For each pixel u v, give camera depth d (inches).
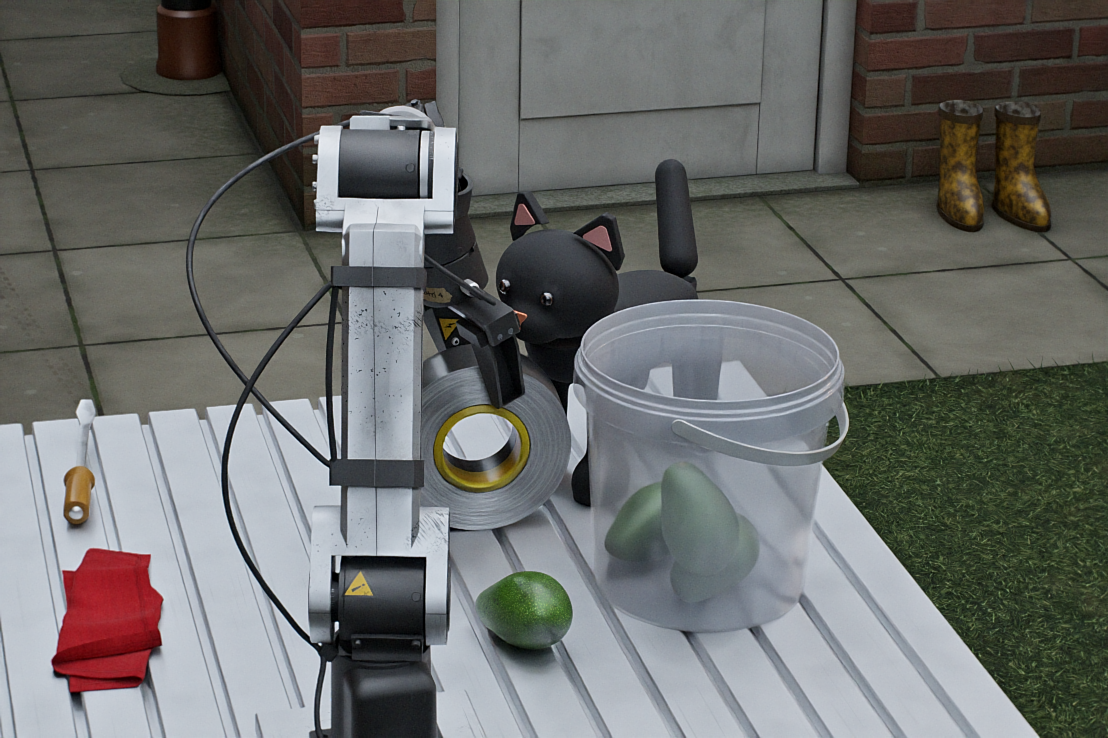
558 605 77.68
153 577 82.74
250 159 209.78
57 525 85.84
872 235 196.74
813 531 87.46
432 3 191.29
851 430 165.39
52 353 174.09
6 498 87.55
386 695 69.21
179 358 173.71
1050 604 145.01
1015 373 173.93
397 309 68.62
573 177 203.45
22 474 89.21
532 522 86.65
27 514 86.52
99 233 194.30
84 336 176.77
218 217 197.77
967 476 159.68
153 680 77.01
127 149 211.47
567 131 201.83
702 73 202.62
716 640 79.75
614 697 76.60
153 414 93.78
